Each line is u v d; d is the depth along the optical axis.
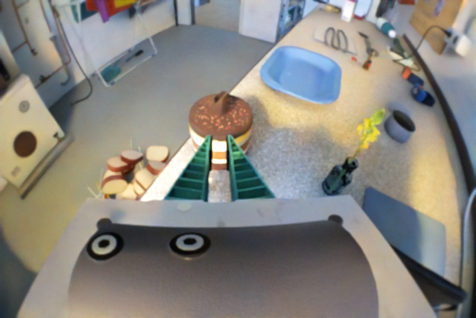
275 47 0.561
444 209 0.268
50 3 1.081
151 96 1.772
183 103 1.726
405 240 0.235
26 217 0.971
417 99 0.474
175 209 0.074
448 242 0.227
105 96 1.767
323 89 0.433
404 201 0.280
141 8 2.204
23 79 0.856
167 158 1.366
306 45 0.595
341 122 0.382
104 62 2.151
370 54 0.500
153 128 1.538
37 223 0.969
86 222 0.061
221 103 0.245
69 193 1.145
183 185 0.124
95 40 1.870
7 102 0.776
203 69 2.070
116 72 1.962
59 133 1.296
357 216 0.071
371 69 0.554
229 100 0.280
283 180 0.297
